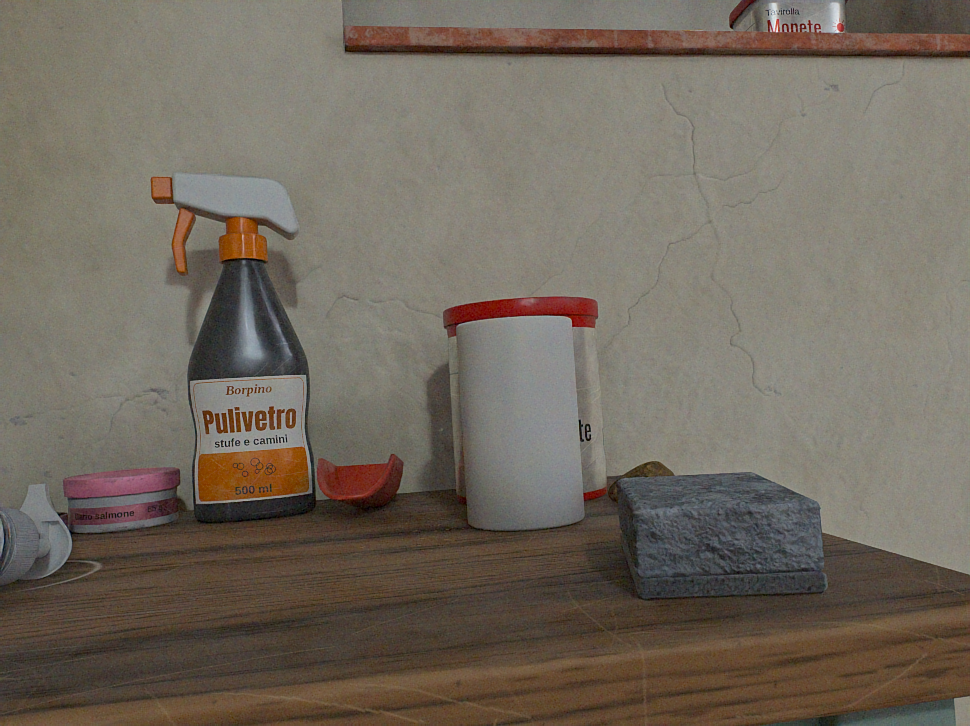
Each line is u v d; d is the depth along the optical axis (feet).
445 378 2.119
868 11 2.911
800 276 2.298
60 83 1.999
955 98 2.408
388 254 2.110
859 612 0.784
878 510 2.299
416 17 2.892
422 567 1.118
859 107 2.355
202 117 2.049
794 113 2.320
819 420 2.283
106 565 1.283
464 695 0.693
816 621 0.764
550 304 1.641
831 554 1.041
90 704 0.664
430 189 2.137
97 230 1.996
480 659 0.715
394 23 2.878
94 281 1.990
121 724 0.648
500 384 1.365
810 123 2.327
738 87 2.294
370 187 2.111
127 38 2.029
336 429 2.068
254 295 1.731
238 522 1.676
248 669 0.728
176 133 2.037
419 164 2.135
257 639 0.820
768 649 0.740
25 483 1.943
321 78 2.103
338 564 1.175
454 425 1.758
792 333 2.284
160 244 2.018
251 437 1.693
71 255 1.984
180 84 2.044
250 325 1.714
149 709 0.655
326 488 1.585
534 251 2.173
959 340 2.371
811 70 2.335
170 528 1.650
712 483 1.050
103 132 2.009
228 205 1.744
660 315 2.223
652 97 2.252
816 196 2.319
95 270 1.991
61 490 1.954
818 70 2.339
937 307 2.365
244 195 1.754
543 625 0.807
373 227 2.107
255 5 2.084
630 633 0.763
